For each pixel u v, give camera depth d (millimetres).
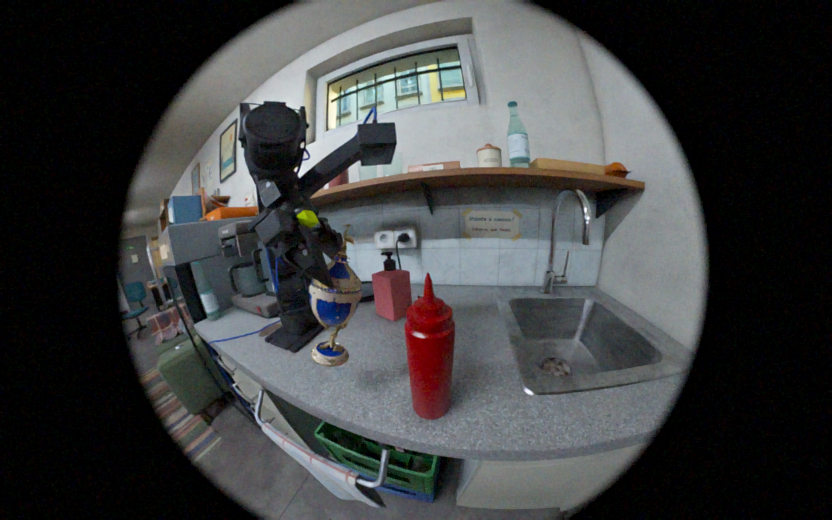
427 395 191
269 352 339
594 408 158
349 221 769
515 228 602
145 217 1812
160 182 1134
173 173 1138
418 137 607
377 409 228
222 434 600
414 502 463
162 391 662
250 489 377
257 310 500
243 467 469
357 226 765
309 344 383
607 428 123
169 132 606
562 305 516
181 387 522
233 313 519
